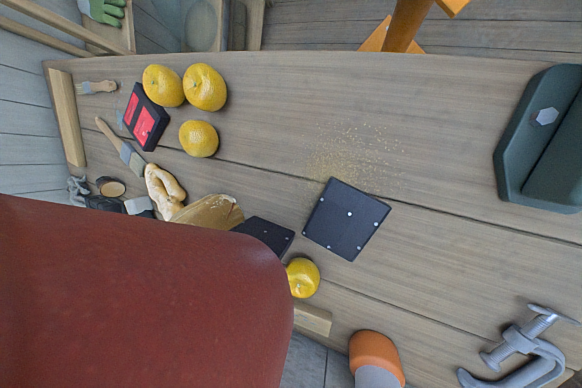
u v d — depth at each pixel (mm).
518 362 203
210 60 240
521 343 176
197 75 200
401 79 172
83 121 401
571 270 162
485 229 180
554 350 171
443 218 192
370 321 264
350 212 206
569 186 115
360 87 187
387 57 171
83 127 409
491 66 146
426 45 758
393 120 185
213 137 248
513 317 192
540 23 616
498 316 198
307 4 872
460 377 219
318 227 226
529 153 143
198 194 320
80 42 460
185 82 208
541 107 133
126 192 411
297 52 199
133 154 342
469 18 683
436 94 166
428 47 756
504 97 149
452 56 154
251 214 288
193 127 228
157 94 232
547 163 132
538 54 641
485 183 170
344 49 873
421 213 199
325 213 217
